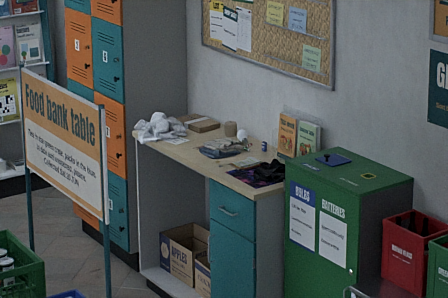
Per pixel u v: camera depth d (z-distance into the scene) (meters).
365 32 4.871
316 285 4.909
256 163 5.313
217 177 5.219
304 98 5.358
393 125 4.802
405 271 4.493
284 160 5.430
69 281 6.292
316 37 5.142
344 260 4.695
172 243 6.038
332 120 5.187
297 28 5.274
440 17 4.427
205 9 6.009
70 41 6.605
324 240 4.803
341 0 4.985
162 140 5.769
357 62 4.954
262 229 5.039
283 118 5.405
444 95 4.480
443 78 4.469
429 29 4.484
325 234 4.789
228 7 5.801
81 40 6.461
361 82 4.952
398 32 4.675
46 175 3.996
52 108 3.847
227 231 5.216
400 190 4.691
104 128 3.502
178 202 6.220
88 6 6.305
